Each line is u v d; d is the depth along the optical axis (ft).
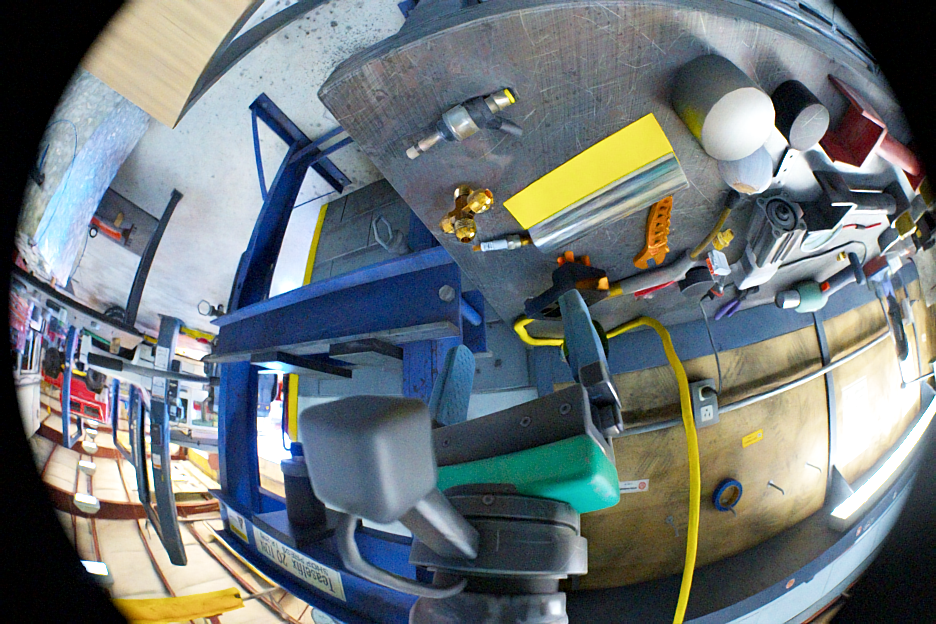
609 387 0.308
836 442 1.024
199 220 4.002
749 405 1.689
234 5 0.238
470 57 0.374
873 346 0.997
